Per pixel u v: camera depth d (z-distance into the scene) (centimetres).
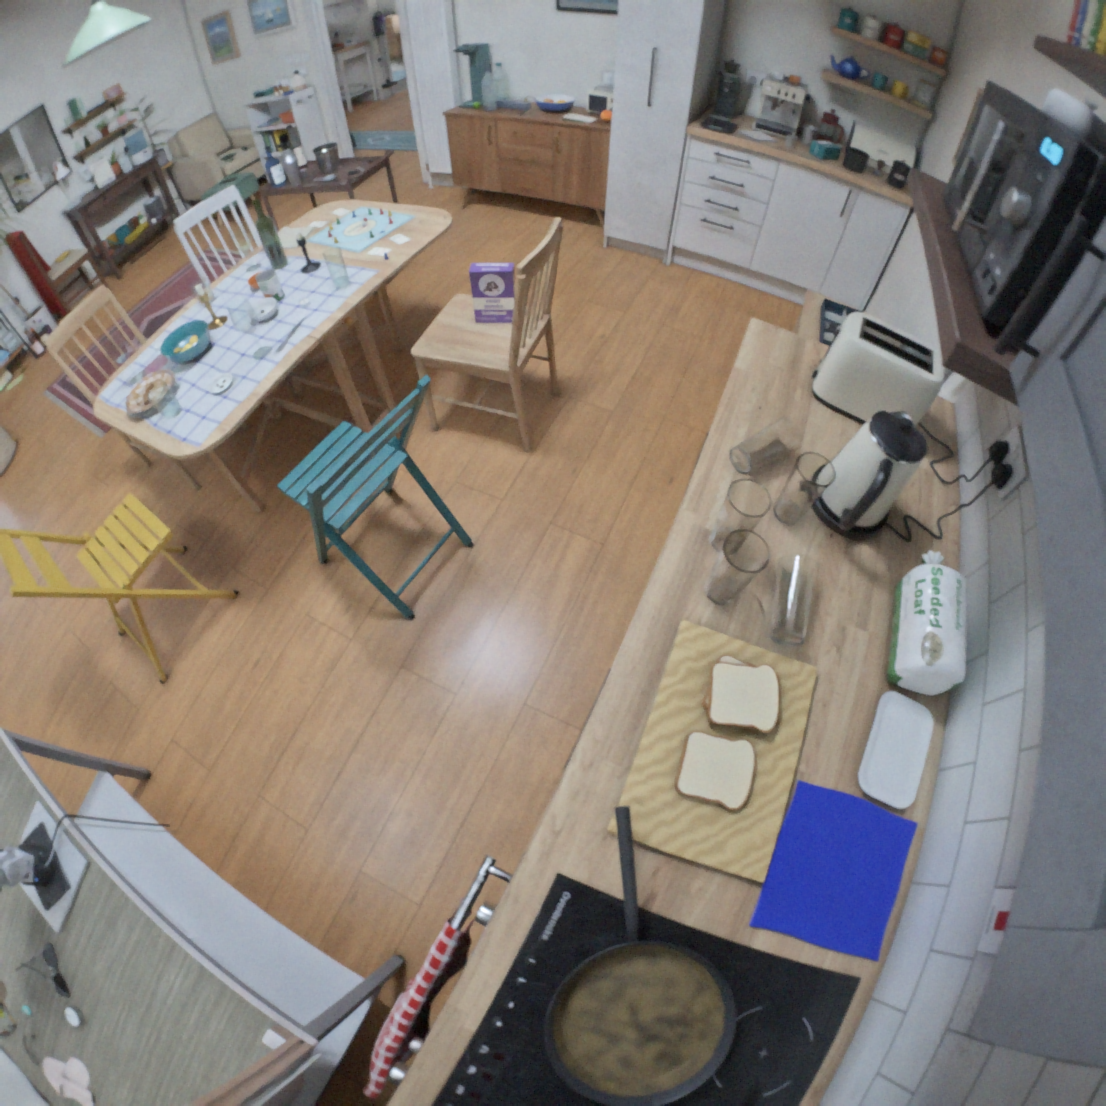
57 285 267.8
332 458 160.7
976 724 66.4
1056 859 17.6
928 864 61.6
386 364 246.6
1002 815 51.3
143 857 119.7
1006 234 38.5
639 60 187.5
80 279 312.9
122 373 147.2
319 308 155.6
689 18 158.6
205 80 302.7
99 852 82.2
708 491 97.7
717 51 199.4
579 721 165.8
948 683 69.7
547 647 177.9
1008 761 55.1
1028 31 54.6
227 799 150.9
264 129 320.2
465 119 262.7
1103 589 21.9
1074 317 28.8
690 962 59.2
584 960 60.8
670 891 65.6
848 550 91.5
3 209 188.4
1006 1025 13.4
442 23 224.9
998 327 45.5
